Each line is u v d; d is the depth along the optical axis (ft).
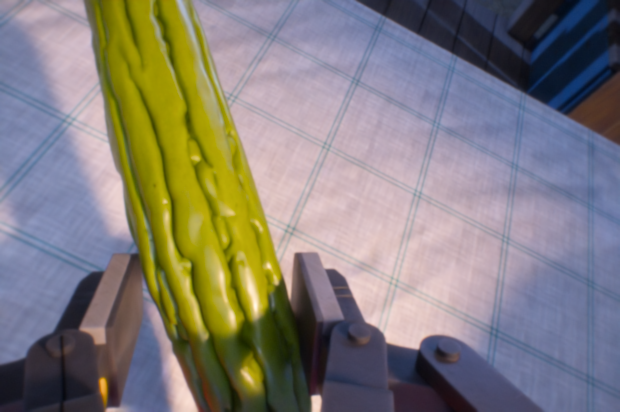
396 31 1.203
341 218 0.885
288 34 1.073
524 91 5.943
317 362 0.371
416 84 1.131
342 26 1.146
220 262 0.386
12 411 0.281
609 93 2.757
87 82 0.851
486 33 6.290
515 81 5.987
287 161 0.907
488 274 0.932
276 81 0.995
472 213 0.994
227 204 0.399
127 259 0.417
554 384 0.862
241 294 0.392
